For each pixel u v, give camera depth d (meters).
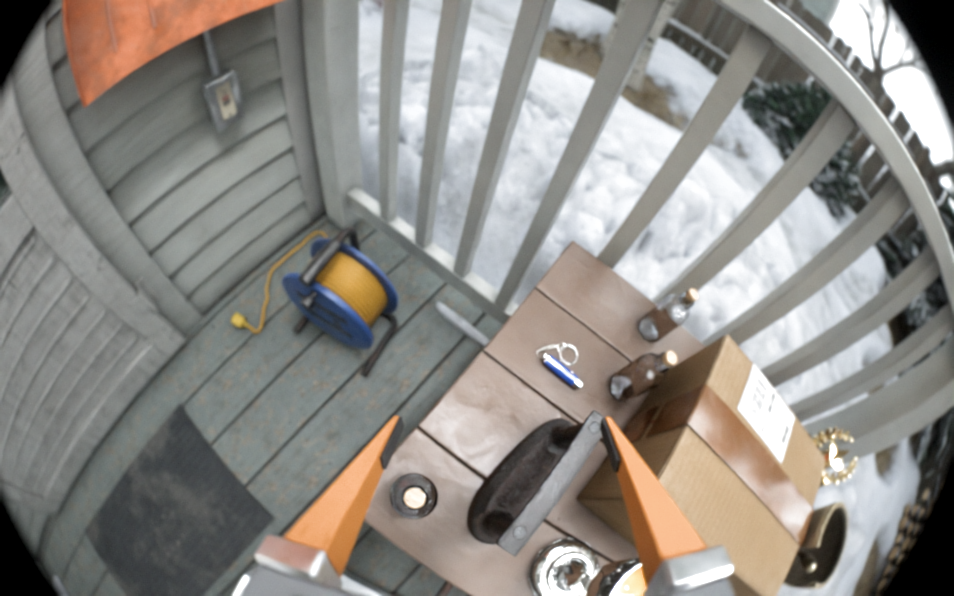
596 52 2.276
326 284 0.684
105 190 0.403
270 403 0.783
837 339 0.316
